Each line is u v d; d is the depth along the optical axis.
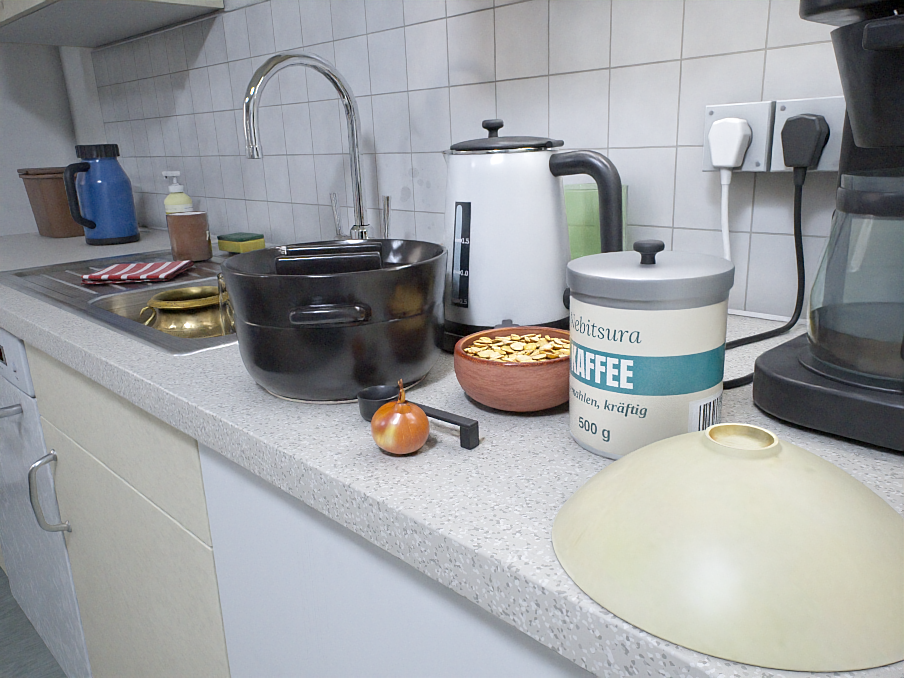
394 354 0.637
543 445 0.547
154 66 1.880
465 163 0.747
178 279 1.318
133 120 2.049
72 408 1.040
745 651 0.320
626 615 0.349
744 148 0.784
